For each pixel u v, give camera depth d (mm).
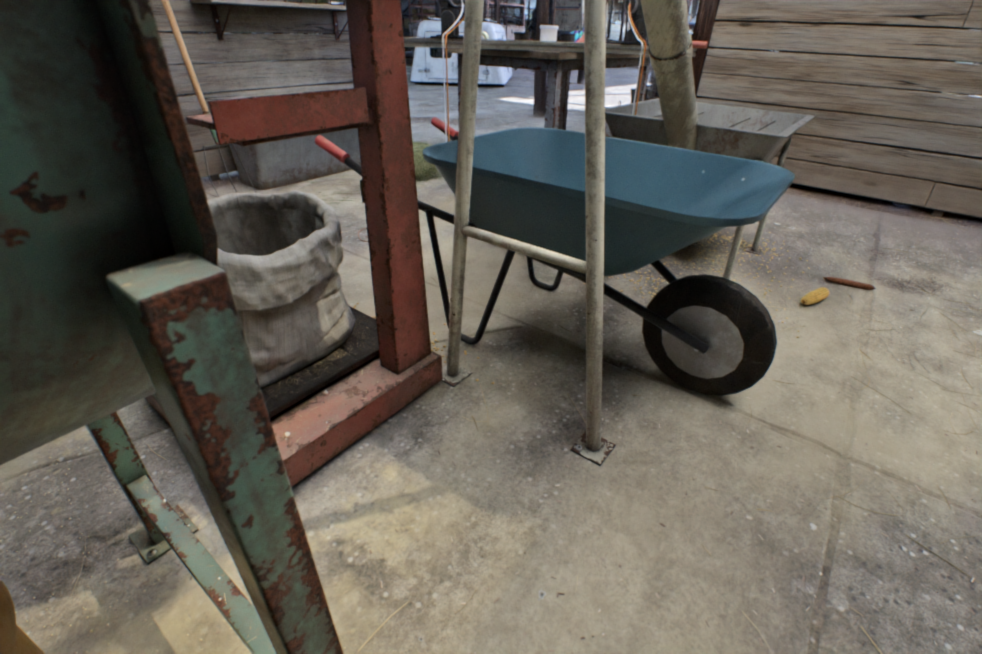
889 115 2720
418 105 6097
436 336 1528
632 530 949
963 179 2636
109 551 875
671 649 763
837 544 935
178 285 215
